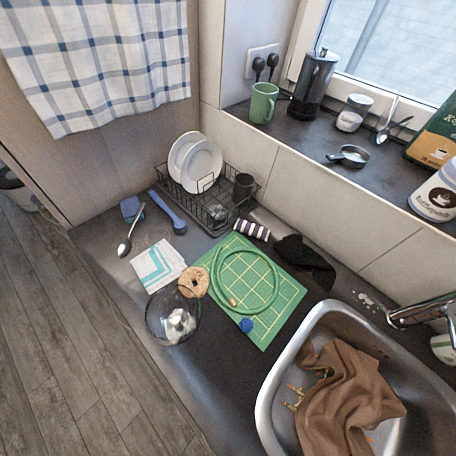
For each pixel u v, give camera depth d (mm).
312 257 671
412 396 569
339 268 680
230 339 531
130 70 488
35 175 528
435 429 506
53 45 381
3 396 1090
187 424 1082
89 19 395
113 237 683
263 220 777
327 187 583
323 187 592
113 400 1115
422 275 528
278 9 635
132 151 686
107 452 1001
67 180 592
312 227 702
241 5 539
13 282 1438
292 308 587
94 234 684
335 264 688
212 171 808
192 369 487
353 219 580
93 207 706
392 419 587
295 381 625
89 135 563
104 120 515
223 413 445
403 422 575
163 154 789
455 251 450
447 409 493
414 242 499
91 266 618
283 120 703
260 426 437
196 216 732
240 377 485
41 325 1297
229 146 776
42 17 352
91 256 637
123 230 702
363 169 570
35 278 1466
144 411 1099
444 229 458
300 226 739
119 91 507
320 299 612
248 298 595
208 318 557
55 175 561
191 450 1027
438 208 445
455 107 492
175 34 521
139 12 437
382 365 603
